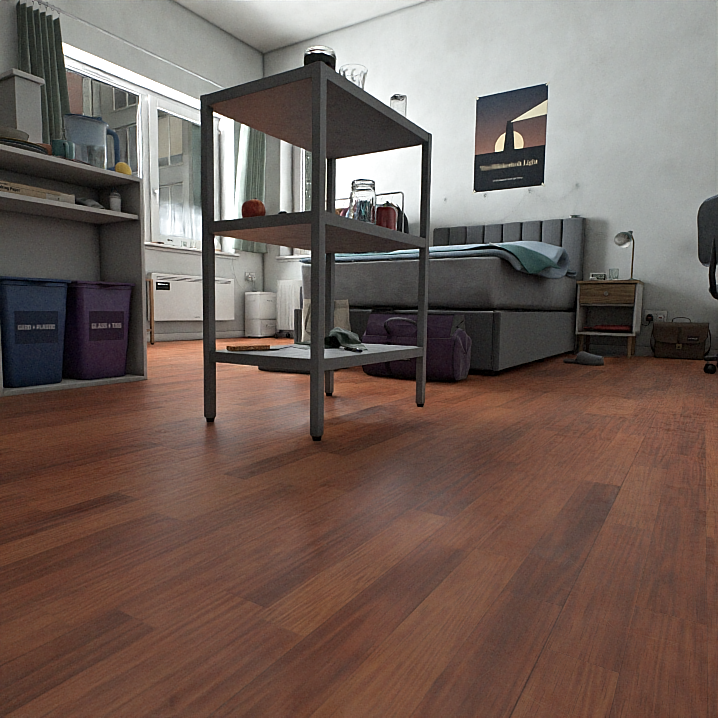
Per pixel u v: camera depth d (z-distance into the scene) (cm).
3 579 63.2
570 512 86.8
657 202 399.1
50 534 75.7
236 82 559.4
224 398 191.1
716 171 378.5
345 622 55.5
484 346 266.0
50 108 391.7
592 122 418.7
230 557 69.5
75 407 170.3
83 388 209.6
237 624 54.8
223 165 571.1
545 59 433.9
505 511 86.9
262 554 70.5
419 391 178.9
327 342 169.4
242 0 487.3
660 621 56.4
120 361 231.2
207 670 47.8
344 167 543.2
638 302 385.3
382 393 207.6
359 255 312.4
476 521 82.6
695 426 154.7
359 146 176.8
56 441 127.5
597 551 72.8
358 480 101.6
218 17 516.4
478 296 267.7
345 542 74.5
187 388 213.4
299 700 44.3
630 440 136.6
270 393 203.8
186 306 511.1
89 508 85.6
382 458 116.8
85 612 56.6
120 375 232.1
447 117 481.4
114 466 108.3
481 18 459.0
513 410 175.8
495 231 456.4
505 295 274.5
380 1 485.8
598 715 43.1
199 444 126.6
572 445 130.6
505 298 275.6
